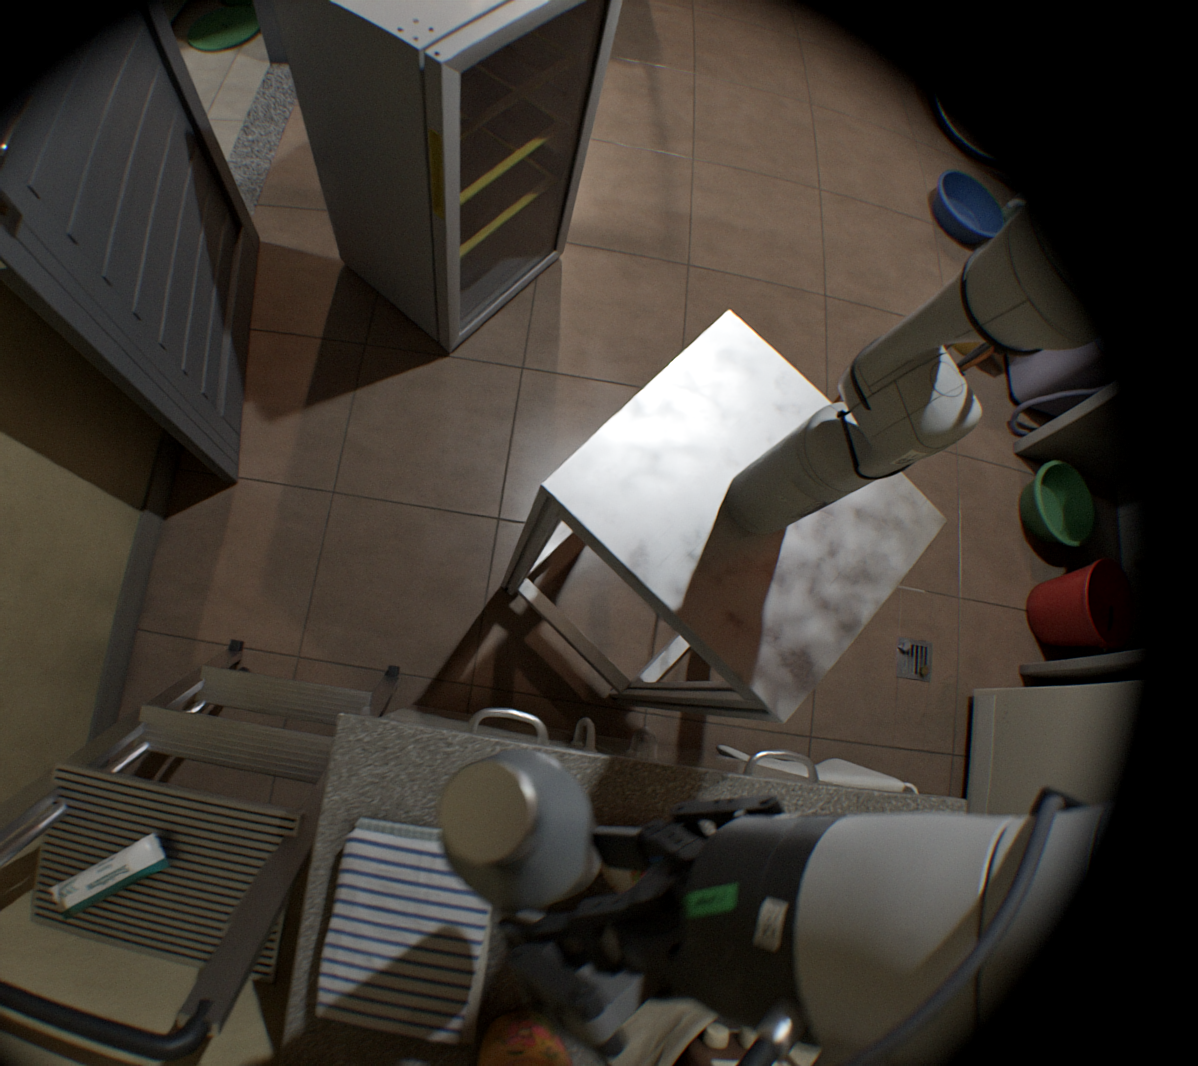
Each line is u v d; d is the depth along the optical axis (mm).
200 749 1006
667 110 1821
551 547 1412
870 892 140
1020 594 1563
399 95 921
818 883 154
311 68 1016
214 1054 573
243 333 1580
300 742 1013
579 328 1664
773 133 1820
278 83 1811
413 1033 545
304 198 1724
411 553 1544
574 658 1507
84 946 726
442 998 551
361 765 625
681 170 1774
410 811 618
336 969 555
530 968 218
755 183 1776
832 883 150
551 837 261
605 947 232
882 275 1730
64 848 767
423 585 1530
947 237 1773
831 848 160
